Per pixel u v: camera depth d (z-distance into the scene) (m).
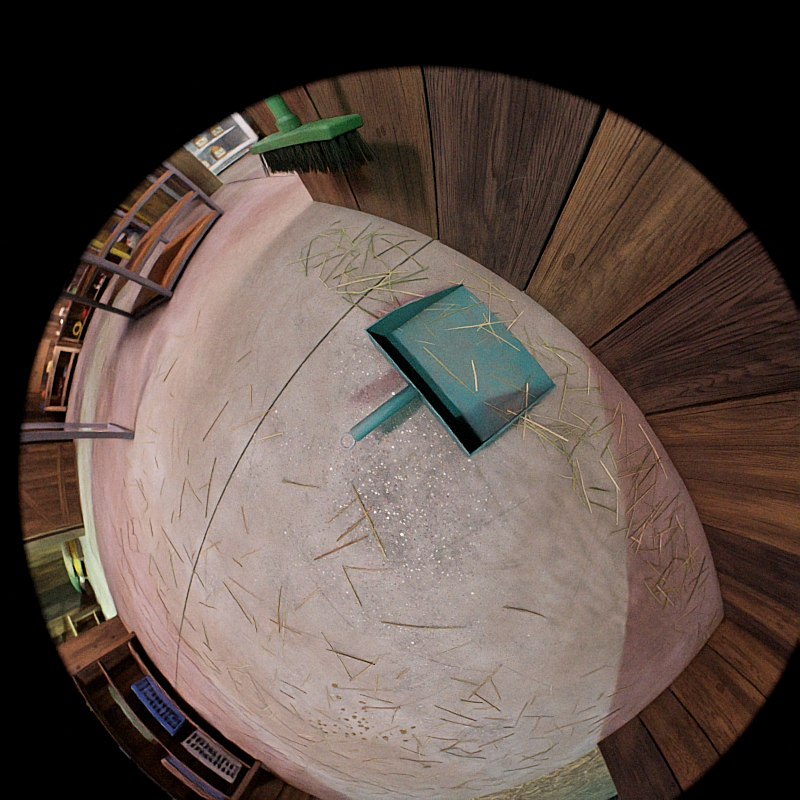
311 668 0.463
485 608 0.417
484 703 0.437
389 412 0.345
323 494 0.423
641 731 0.322
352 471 0.416
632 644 0.399
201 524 0.458
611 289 0.219
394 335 0.391
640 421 0.369
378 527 0.420
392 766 0.495
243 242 0.398
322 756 0.523
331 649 0.451
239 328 0.416
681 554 0.375
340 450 0.415
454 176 0.184
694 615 0.376
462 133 0.092
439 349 0.388
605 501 0.386
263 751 0.590
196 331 0.427
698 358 0.169
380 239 0.379
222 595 0.470
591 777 0.471
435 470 0.406
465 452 0.356
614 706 0.413
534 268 0.304
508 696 0.431
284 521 0.434
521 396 0.384
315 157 0.118
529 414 0.388
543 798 0.510
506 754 0.455
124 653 0.508
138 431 0.473
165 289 0.380
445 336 0.385
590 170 0.072
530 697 0.427
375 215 0.371
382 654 0.441
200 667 0.535
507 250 0.292
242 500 0.440
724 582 0.329
